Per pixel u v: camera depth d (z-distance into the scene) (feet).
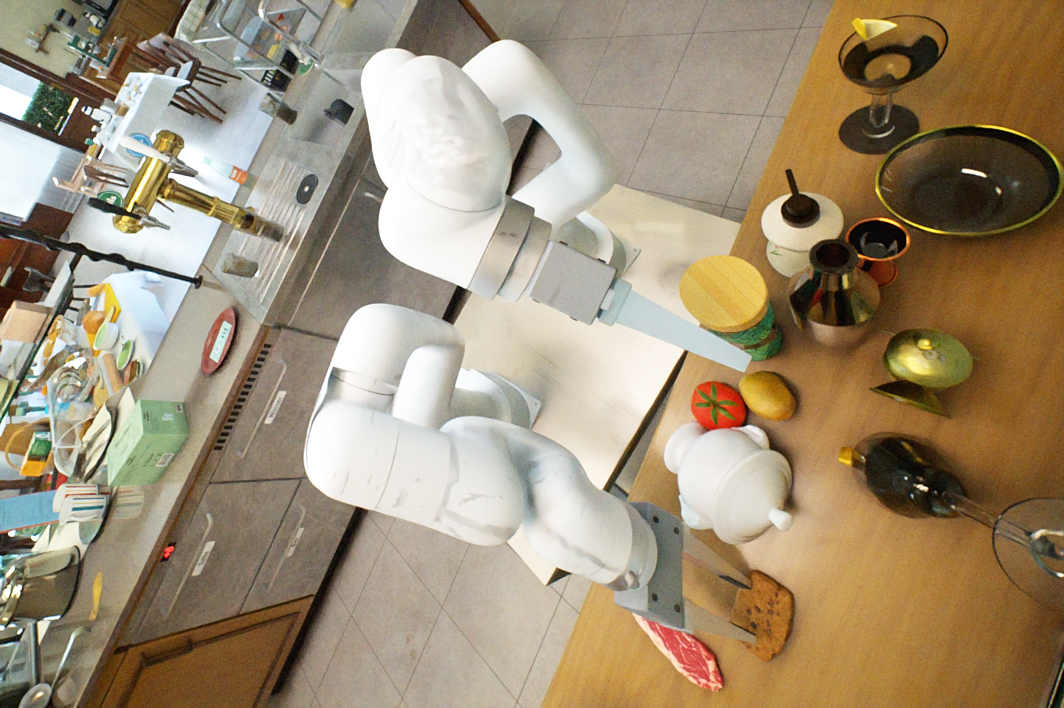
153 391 5.234
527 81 1.624
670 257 2.474
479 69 1.645
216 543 4.665
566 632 4.371
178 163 4.143
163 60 16.727
